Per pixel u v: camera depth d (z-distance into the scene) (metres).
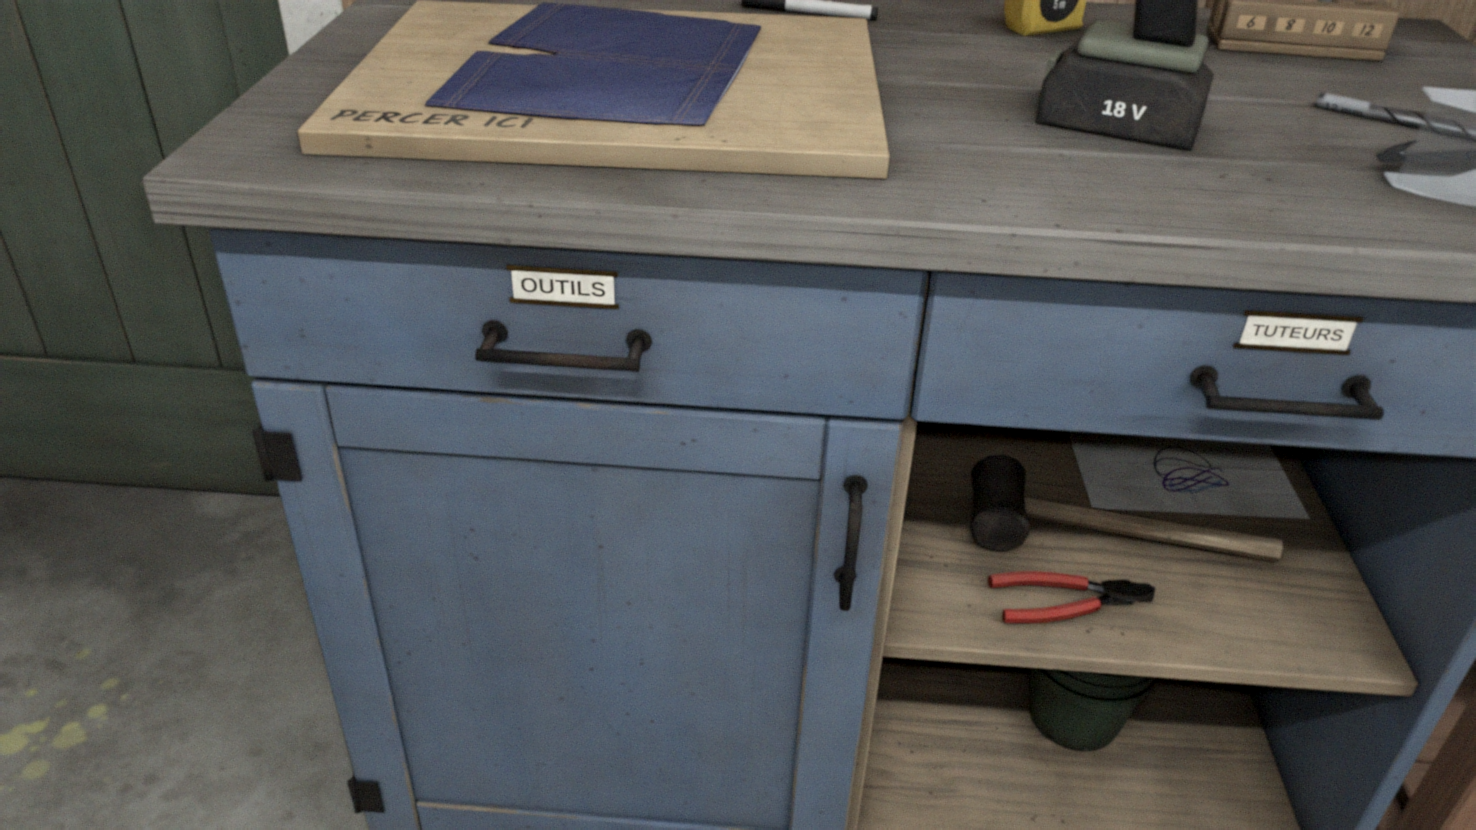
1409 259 0.750
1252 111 0.949
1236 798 1.319
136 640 1.612
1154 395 0.861
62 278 1.656
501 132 0.820
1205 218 0.780
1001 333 0.840
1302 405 0.813
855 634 1.032
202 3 1.406
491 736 1.167
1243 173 0.844
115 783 1.421
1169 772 1.346
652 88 0.892
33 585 1.694
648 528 0.986
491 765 1.194
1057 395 0.868
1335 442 0.873
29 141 1.533
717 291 0.838
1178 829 1.284
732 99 0.886
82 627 1.629
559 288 0.845
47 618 1.641
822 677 1.068
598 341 0.871
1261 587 1.171
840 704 1.088
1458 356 0.822
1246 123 0.926
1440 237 0.766
